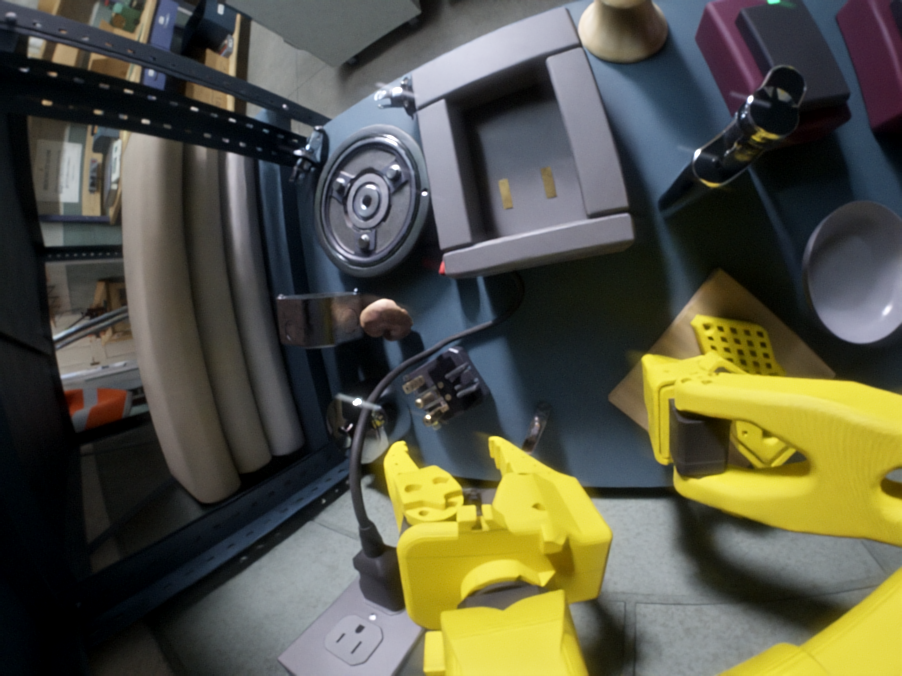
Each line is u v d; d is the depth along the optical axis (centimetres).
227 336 34.9
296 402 43.6
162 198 27.3
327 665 10.8
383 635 13.0
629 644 12.6
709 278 20.2
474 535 7.1
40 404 30.2
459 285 30.8
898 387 13.2
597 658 12.4
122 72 119.1
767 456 13.7
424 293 32.8
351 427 31.9
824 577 10.3
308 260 40.7
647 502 25.3
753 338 17.6
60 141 106.4
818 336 16.9
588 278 25.3
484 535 7.1
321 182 34.1
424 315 33.2
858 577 8.7
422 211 28.4
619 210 17.3
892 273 12.5
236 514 26.9
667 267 22.3
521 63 18.2
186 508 32.7
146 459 49.3
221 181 37.0
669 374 14.3
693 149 19.8
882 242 12.8
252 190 40.0
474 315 30.5
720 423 10.6
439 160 21.9
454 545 7.1
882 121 10.6
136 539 24.4
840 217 14.3
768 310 18.1
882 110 10.3
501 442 15.5
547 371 28.0
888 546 8.9
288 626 16.7
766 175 17.4
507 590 6.2
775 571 12.9
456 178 21.5
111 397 75.9
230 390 34.2
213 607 17.4
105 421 68.9
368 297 36.4
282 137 36.5
